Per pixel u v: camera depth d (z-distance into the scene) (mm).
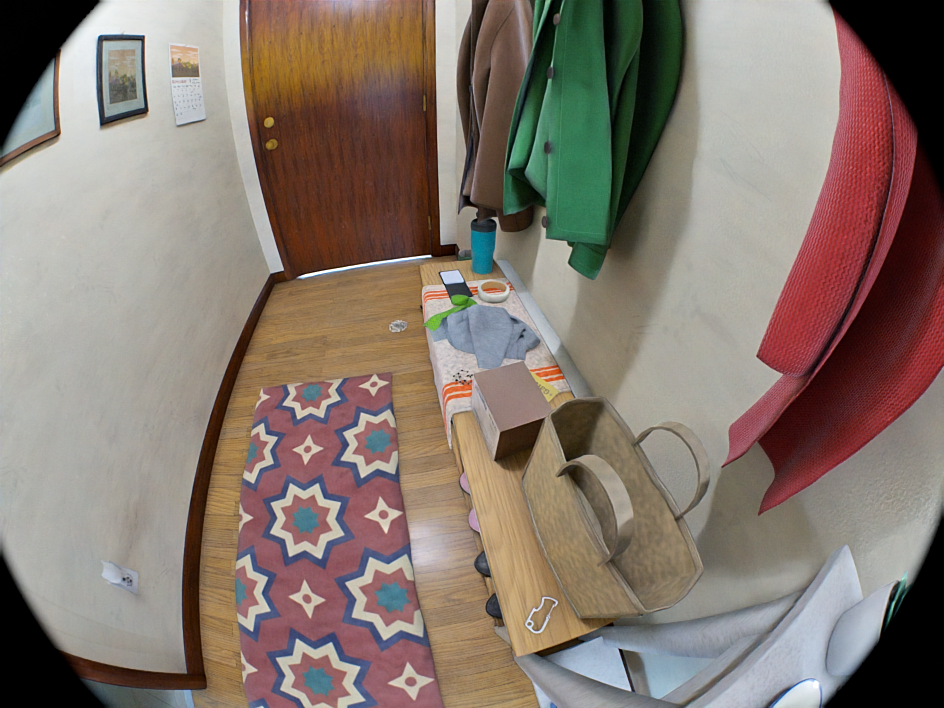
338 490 935
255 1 612
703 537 331
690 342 370
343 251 1901
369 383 1274
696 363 362
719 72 174
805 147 122
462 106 650
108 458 424
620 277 511
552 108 302
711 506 325
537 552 433
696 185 293
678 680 269
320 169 1497
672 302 395
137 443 565
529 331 788
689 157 287
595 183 349
